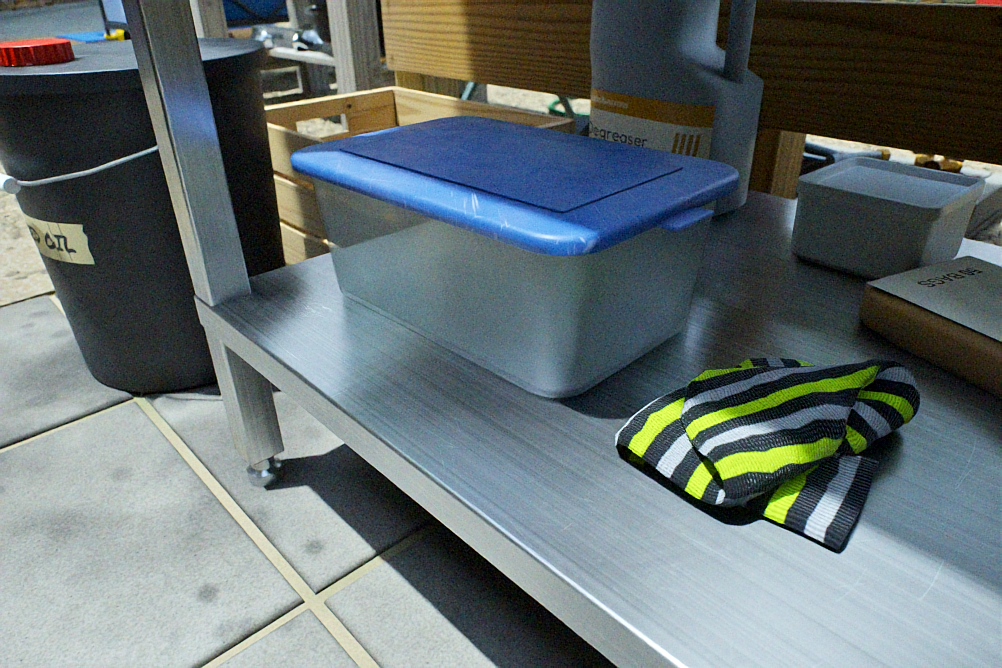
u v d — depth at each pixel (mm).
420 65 1263
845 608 295
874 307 495
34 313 1022
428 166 478
